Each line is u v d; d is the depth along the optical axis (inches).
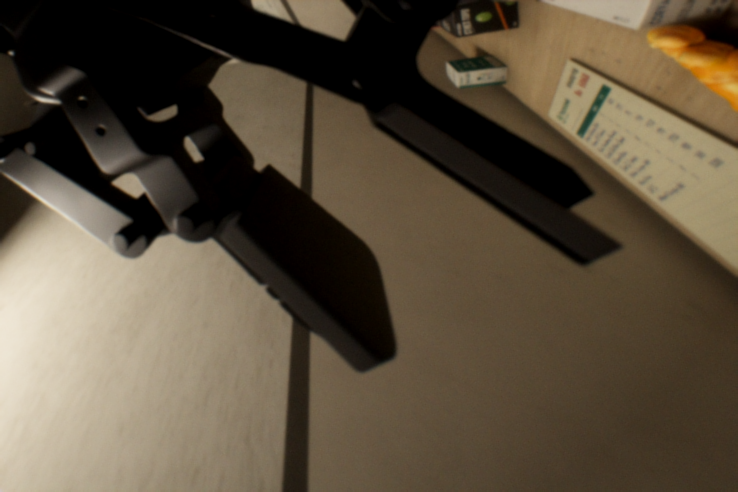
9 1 2.25
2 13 2.29
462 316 8.64
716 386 6.25
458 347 8.10
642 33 6.93
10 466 9.18
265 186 2.21
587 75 9.06
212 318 11.03
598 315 7.73
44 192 2.24
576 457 6.08
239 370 9.34
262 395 8.62
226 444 7.99
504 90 16.50
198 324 11.01
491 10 11.85
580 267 8.70
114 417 9.37
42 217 21.36
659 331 7.15
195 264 13.38
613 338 7.30
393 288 9.87
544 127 13.44
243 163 2.41
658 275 8.00
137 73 2.02
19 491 8.59
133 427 8.99
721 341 6.72
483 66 15.18
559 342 7.55
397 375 8.03
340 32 31.03
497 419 6.83
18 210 23.52
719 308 7.15
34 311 14.15
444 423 7.04
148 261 14.46
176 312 11.71
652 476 5.64
